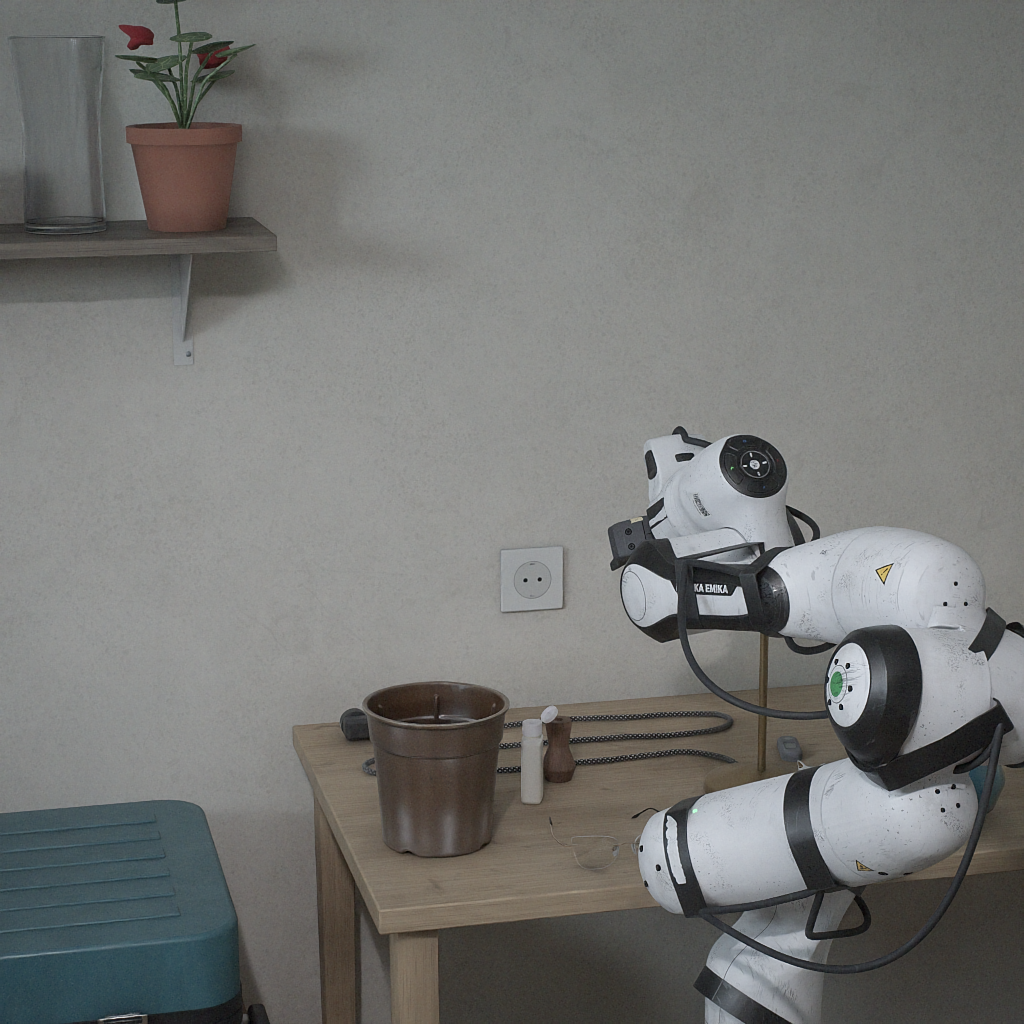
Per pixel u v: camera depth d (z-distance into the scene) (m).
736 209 2.949
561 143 2.876
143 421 2.828
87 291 2.777
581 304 2.928
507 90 2.845
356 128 2.811
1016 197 3.038
